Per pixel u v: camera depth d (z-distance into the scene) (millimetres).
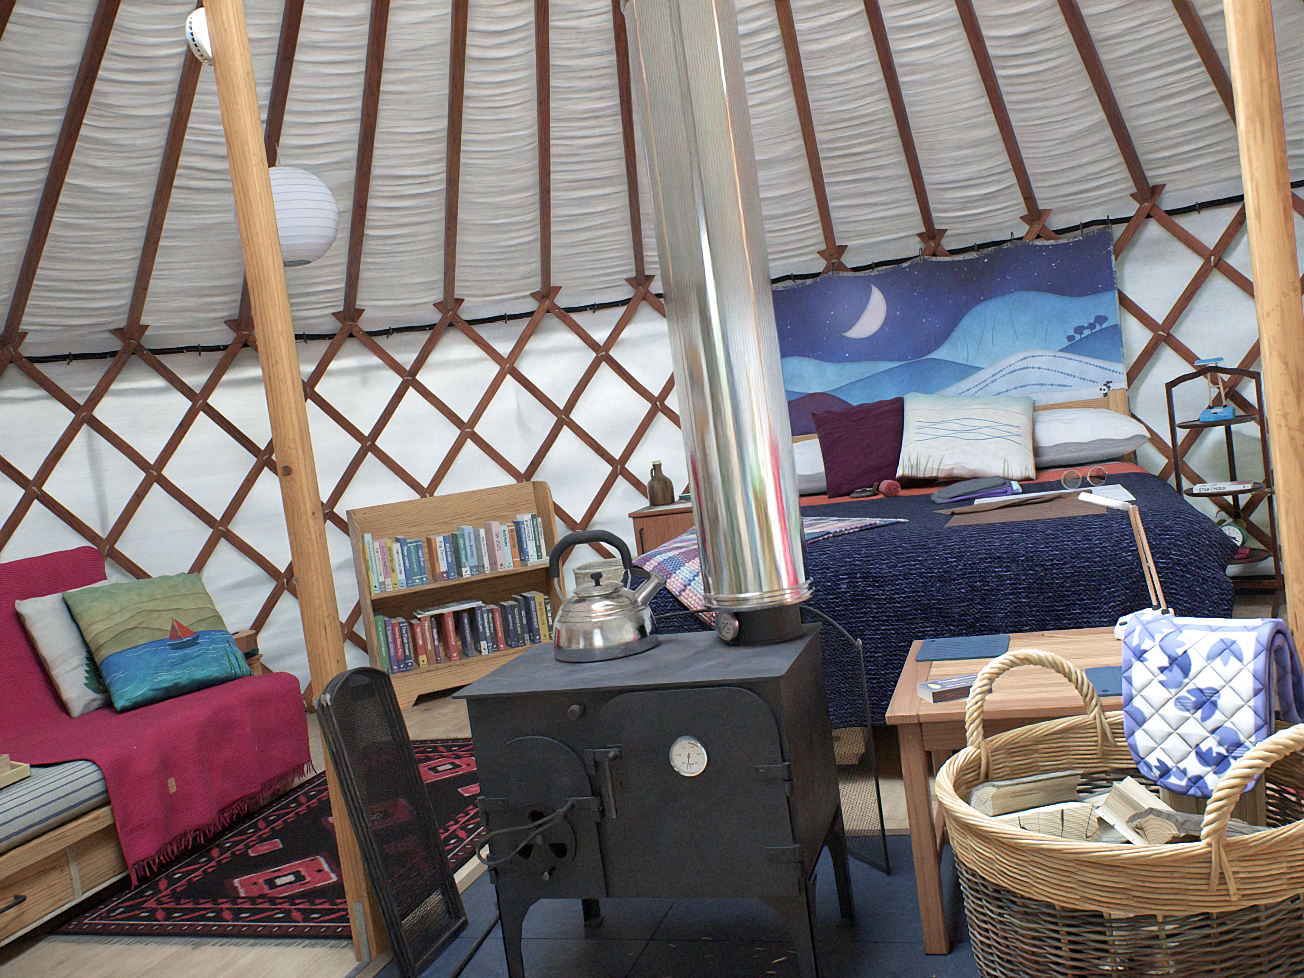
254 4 3188
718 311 1974
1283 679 1497
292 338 2272
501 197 4286
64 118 3272
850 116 4098
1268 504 4109
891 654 2845
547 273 4767
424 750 3846
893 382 4772
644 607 2145
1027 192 4439
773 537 2005
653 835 1882
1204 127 4022
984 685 1584
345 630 4708
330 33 3373
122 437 4333
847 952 2066
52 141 3347
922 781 1986
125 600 3459
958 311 4665
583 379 4976
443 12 3432
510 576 4869
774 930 2191
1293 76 3698
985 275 4620
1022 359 4604
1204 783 1481
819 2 3584
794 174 4401
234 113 2210
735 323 1976
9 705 3259
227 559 4543
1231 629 1481
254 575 4595
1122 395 4444
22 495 4068
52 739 3073
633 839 1893
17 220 3564
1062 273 4533
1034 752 1609
